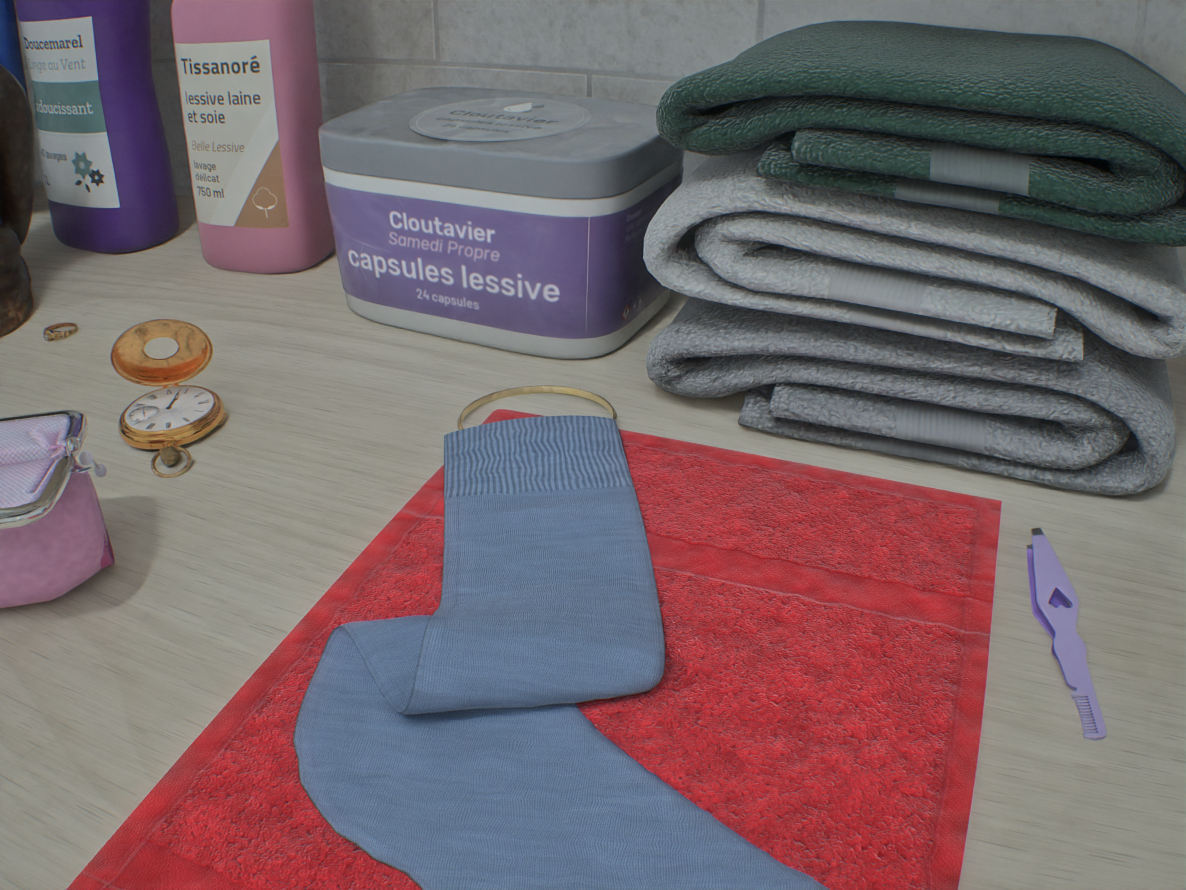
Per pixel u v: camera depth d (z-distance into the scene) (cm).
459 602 35.0
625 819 27.9
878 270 41.6
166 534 39.8
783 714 31.4
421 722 30.9
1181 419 47.2
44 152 64.4
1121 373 40.6
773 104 40.2
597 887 26.0
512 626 32.0
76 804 28.4
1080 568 37.7
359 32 64.7
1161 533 39.5
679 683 32.6
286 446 45.3
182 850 26.8
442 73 64.1
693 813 28.1
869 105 38.6
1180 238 35.4
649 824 27.7
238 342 54.0
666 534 39.2
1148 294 37.3
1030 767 29.8
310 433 46.2
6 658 33.5
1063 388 40.5
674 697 32.1
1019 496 41.8
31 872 26.2
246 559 38.5
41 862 26.5
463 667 30.5
